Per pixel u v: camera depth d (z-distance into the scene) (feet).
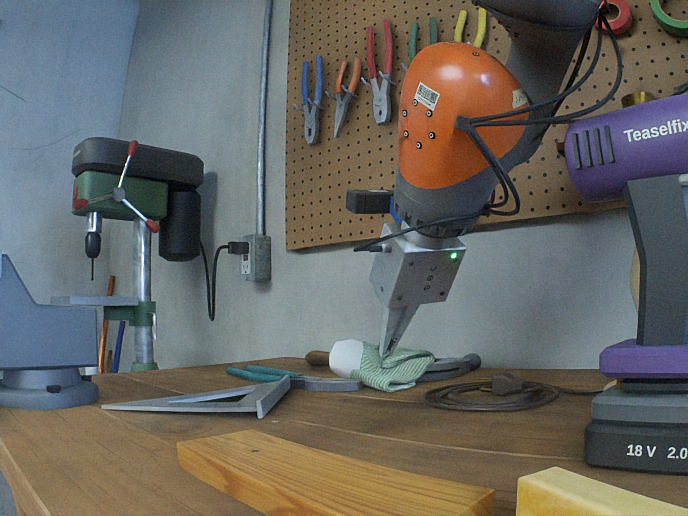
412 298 1.924
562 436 1.125
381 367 2.156
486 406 1.520
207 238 4.172
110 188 3.269
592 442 0.868
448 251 1.836
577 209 2.180
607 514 0.481
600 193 0.967
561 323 2.280
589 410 1.353
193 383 2.166
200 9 4.689
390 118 2.895
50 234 4.993
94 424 1.271
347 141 3.100
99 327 5.442
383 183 2.905
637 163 0.860
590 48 2.126
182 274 4.421
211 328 4.077
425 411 1.561
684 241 0.803
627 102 1.426
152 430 1.275
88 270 5.388
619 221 2.117
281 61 3.699
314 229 3.239
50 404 1.391
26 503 0.762
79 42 5.244
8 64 4.437
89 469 0.881
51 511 0.632
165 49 5.120
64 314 1.576
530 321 2.384
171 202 3.780
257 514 0.750
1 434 1.007
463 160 1.472
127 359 5.213
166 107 4.905
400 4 2.885
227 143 4.073
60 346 1.548
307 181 3.305
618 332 2.093
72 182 5.254
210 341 4.082
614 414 0.843
